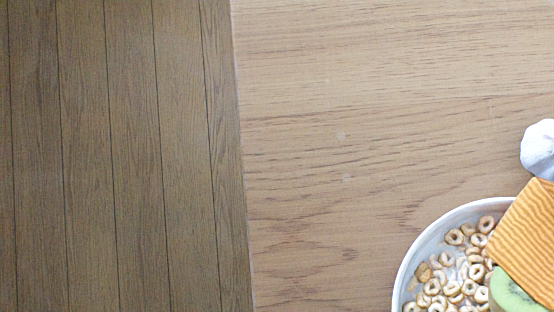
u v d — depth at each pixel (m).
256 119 0.707
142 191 1.544
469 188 0.701
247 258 1.528
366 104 0.711
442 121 0.710
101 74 1.579
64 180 1.543
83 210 1.535
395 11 0.726
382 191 0.699
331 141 0.705
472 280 0.639
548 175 0.674
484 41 0.723
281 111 0.708
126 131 1.562
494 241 0.622
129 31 1.594
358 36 0.721
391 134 0.707
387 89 0.714
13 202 1.534
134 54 1.587
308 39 0.720
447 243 0.645
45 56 1.582
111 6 1.602
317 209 0.695
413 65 0.718
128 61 1.584
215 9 1.606
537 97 0.716
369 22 0.724
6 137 1.554
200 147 1.560
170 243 1.529
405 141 0.707
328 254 0.689
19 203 1.534
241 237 1.534
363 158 0.703
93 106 1.568
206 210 1.541
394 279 0.687
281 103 0.710
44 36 1.588
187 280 1.519
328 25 0.722
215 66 1.587
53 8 1.598
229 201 1.545
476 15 0.727
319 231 0.692
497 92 0.716
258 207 0.694
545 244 0.615
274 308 0.681
